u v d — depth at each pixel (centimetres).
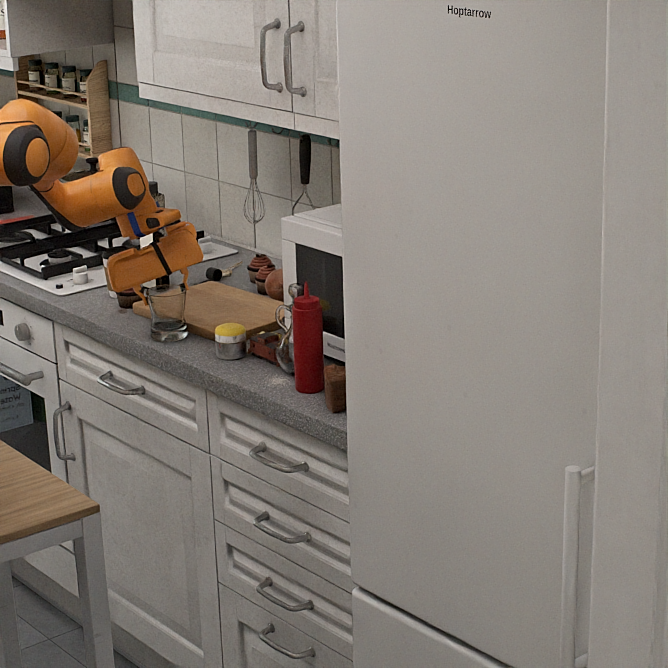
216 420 301.0
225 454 301.2
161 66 336.2
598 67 196.0
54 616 390.3
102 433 340.7
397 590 254.5
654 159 177.1
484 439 229.2
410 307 235.7
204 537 314.8
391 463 248.0
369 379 247.6
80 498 265.1
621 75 178.1
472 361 227.5
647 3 172.7
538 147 207.4
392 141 230.3
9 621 304.5
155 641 342.2
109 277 314.2
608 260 186.2
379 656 262.7
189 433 310.1
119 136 416.6
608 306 187.9
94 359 335.4
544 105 204.8
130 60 403.9
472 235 221.4
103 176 302.4
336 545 279.5
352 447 255.2
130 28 400.8
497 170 214.5
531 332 216.5
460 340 228.5
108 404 334.0
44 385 355.4
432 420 237.6
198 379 300.3
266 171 367.9
